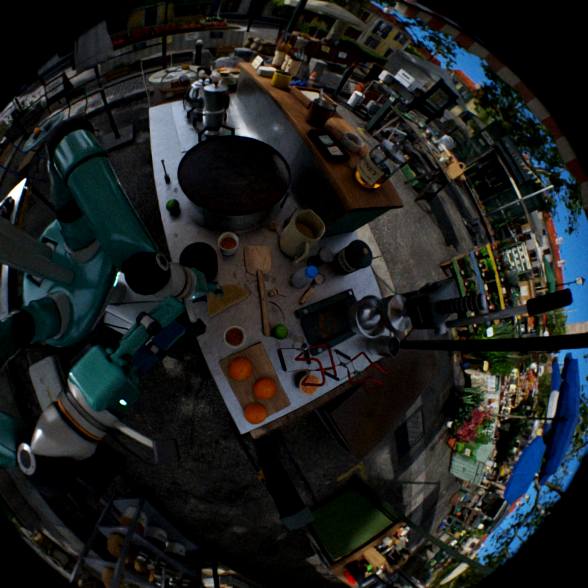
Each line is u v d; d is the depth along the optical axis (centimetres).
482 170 397.0
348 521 110.5
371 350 71.6
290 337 65.5
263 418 55.7
